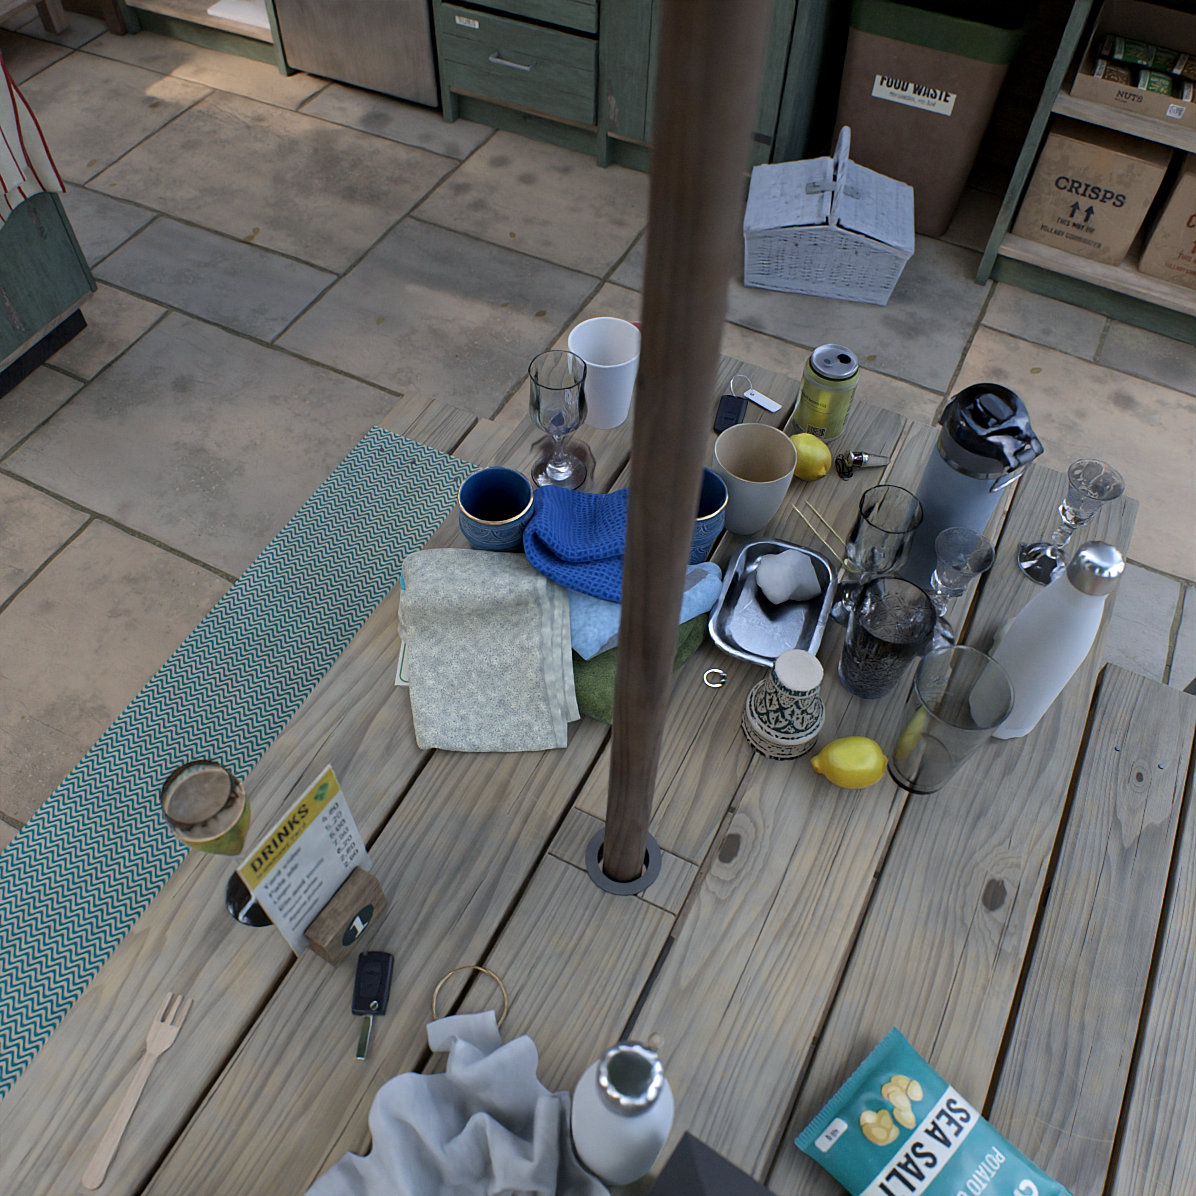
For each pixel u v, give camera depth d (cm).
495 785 101.5
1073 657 92.6
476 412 236.0
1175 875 128.8
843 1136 80.9
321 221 277.4
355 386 240.4
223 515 216.7
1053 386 245.9
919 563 111.7
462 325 253.5
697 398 48.0
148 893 124.6
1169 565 214.6
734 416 130.3
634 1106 61.0
